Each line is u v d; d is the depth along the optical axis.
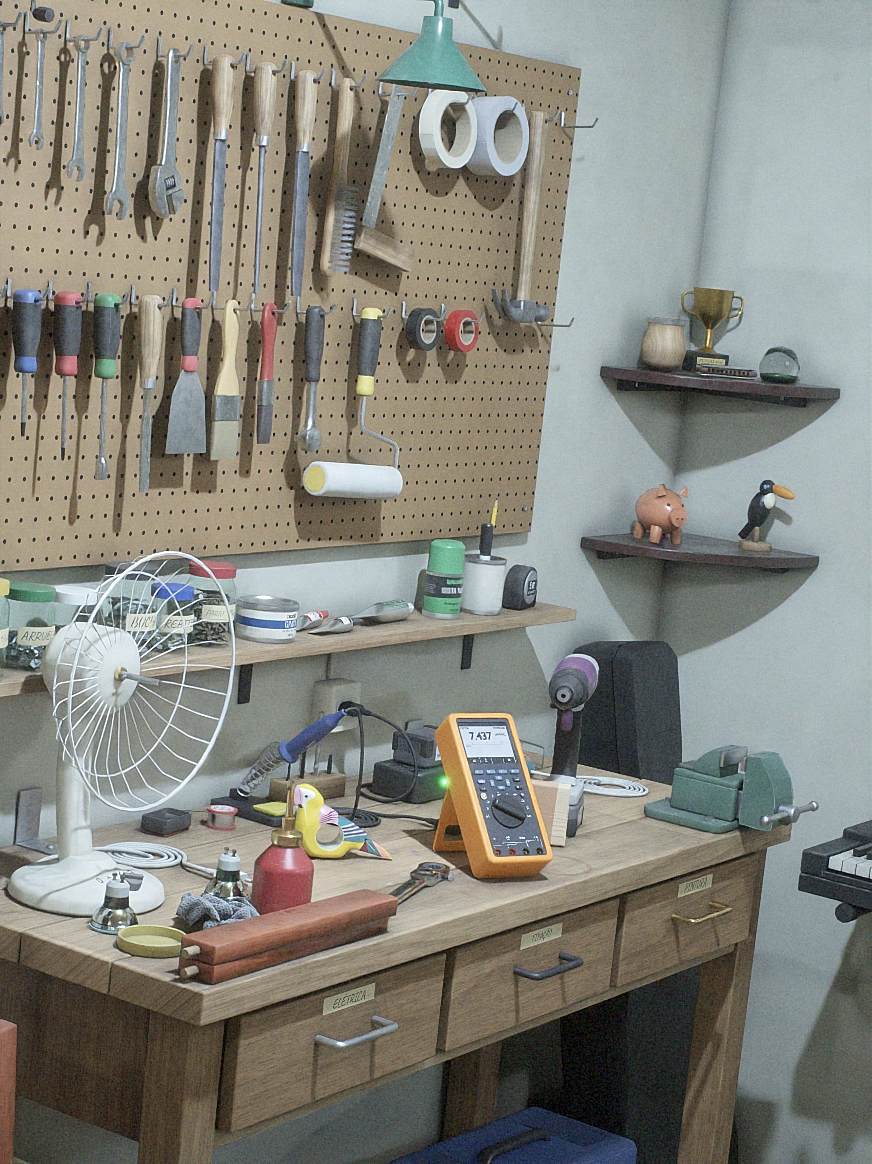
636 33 4.057
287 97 3.317
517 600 3.881
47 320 3.013
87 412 3.099
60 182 2.992
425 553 3.805
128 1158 3.452
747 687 4.353
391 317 3.593
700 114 4.272
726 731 4.382
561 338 4.024
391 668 3.782
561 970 3.211
